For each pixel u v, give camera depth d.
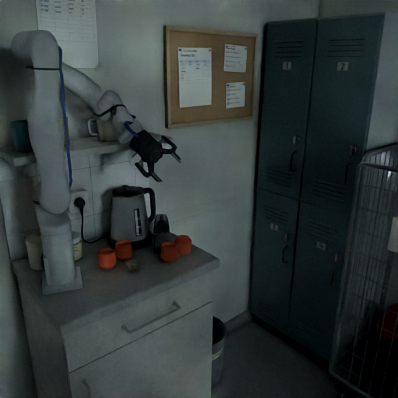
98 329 1.158
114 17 1.423
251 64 1.924
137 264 1.320
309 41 1.749
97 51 1.410
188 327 1.428
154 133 1.559
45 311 1.140
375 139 1.698
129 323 1.233
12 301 1.435
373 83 1.574
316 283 1.993
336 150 1.754
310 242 1.969
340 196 1.780
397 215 2.086
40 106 1.025
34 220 1.404
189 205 1.910
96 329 1.153
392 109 1.737
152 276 1.295
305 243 1.995
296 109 1.874
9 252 1.374
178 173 1.811
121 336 1.224
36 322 1.311
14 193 1.334
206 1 1.674
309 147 1.860
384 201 1.933
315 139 1.826
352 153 1.683
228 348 2.255
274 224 2.132
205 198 1.972
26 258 1.406
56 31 1.299
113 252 1.329
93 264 1.370
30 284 1.240
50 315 1.104
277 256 2.164
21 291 1.399
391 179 1.923
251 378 2.040
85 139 1.407
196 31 1.650
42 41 0.978
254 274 2.341
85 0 1.335
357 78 1.613
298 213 2.001
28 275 1.293
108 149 1.305
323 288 1.966
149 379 1.359
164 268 1.347
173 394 1.467
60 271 1.194
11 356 1.486
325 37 1.685
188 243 1.434
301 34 1.772
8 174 1.305
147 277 1.289
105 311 1.134
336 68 1.676
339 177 1.770
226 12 1.761
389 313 1.938
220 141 1.941
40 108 1.026
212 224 2.056
